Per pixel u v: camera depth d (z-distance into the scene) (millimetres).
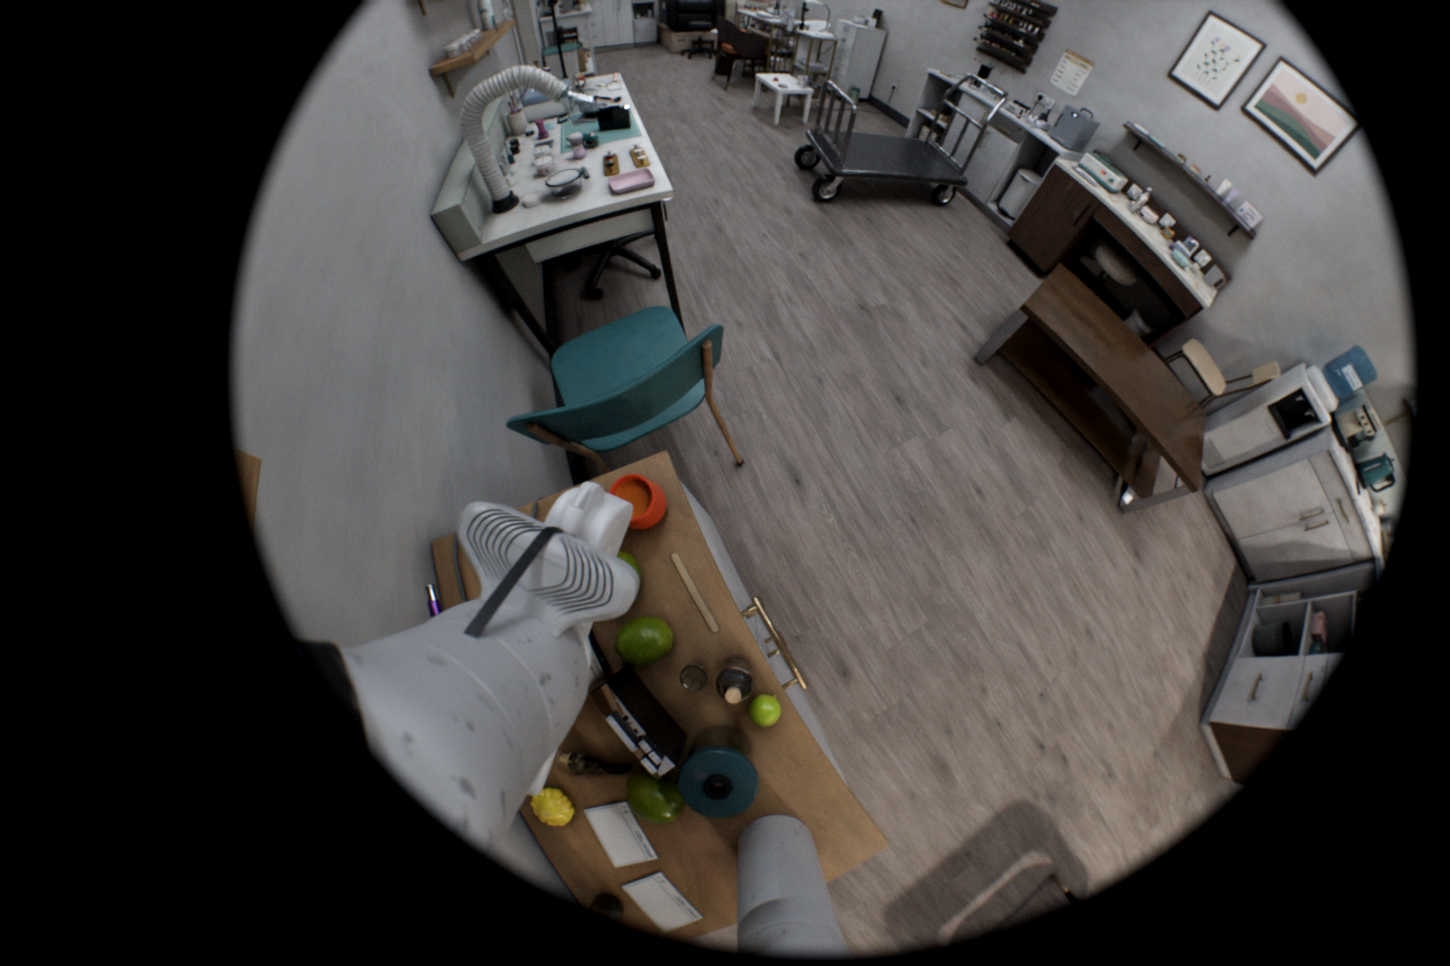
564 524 140
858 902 469
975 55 2326
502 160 734
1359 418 758
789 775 278
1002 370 1746
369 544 212
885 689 929
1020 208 2391
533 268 1255
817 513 1219
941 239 2261
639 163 875
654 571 382
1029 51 1944
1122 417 1549
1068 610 1144
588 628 173
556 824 169
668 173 2131
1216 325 1623
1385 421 689
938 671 979
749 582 1053
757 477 1246
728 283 1694
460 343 572
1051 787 732
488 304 757
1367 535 614
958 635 1056
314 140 173
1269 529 1169
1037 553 1264
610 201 776
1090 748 817
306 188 176
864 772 762
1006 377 1727
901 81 3121
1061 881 450
